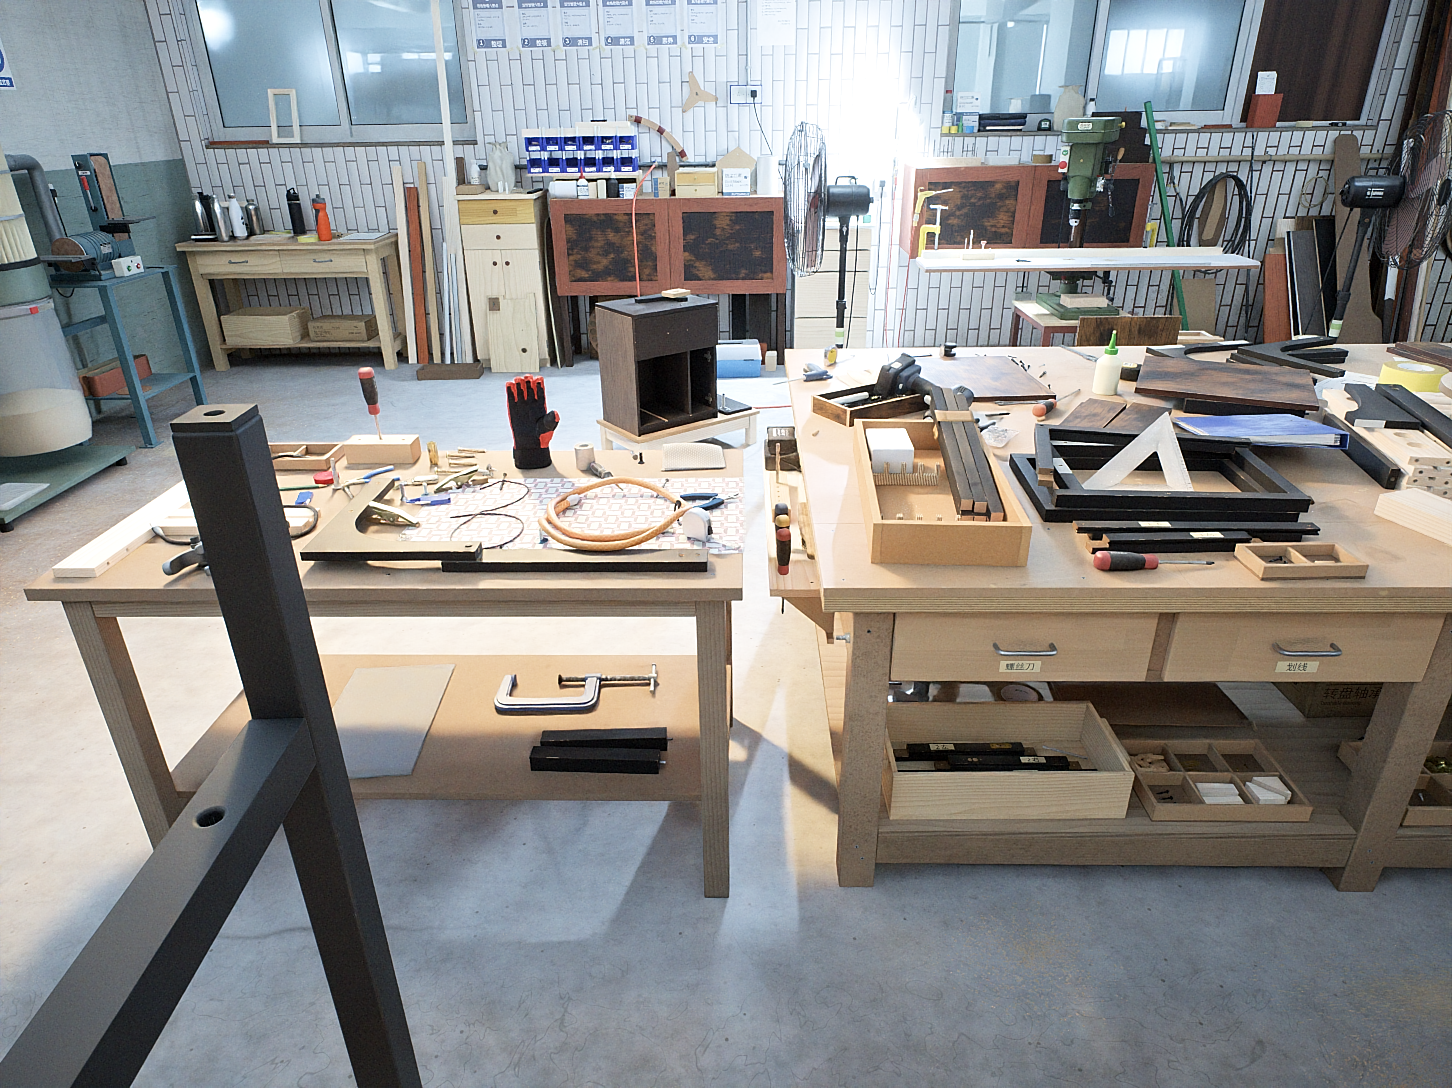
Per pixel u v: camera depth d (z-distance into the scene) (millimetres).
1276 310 5364
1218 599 1464
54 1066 203
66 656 2665
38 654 2678
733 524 1699
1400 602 1457
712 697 1606
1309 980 1623
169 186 5345
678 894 1823
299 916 1788
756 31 5098
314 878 353
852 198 3988
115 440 4442
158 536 1693
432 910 1796
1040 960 1669
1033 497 1759
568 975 1656
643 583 1495
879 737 1670
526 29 5123
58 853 1951
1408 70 5093
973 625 1549
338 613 1556
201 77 5365
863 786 1719
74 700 2463
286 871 1895
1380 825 1726
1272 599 1461
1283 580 1470
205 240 5311
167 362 5322
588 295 5747
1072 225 4819
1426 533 1611
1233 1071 1473
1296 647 1550
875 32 5085
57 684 2534
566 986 1636
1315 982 1619
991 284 5651
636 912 1784
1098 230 5126
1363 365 2634
